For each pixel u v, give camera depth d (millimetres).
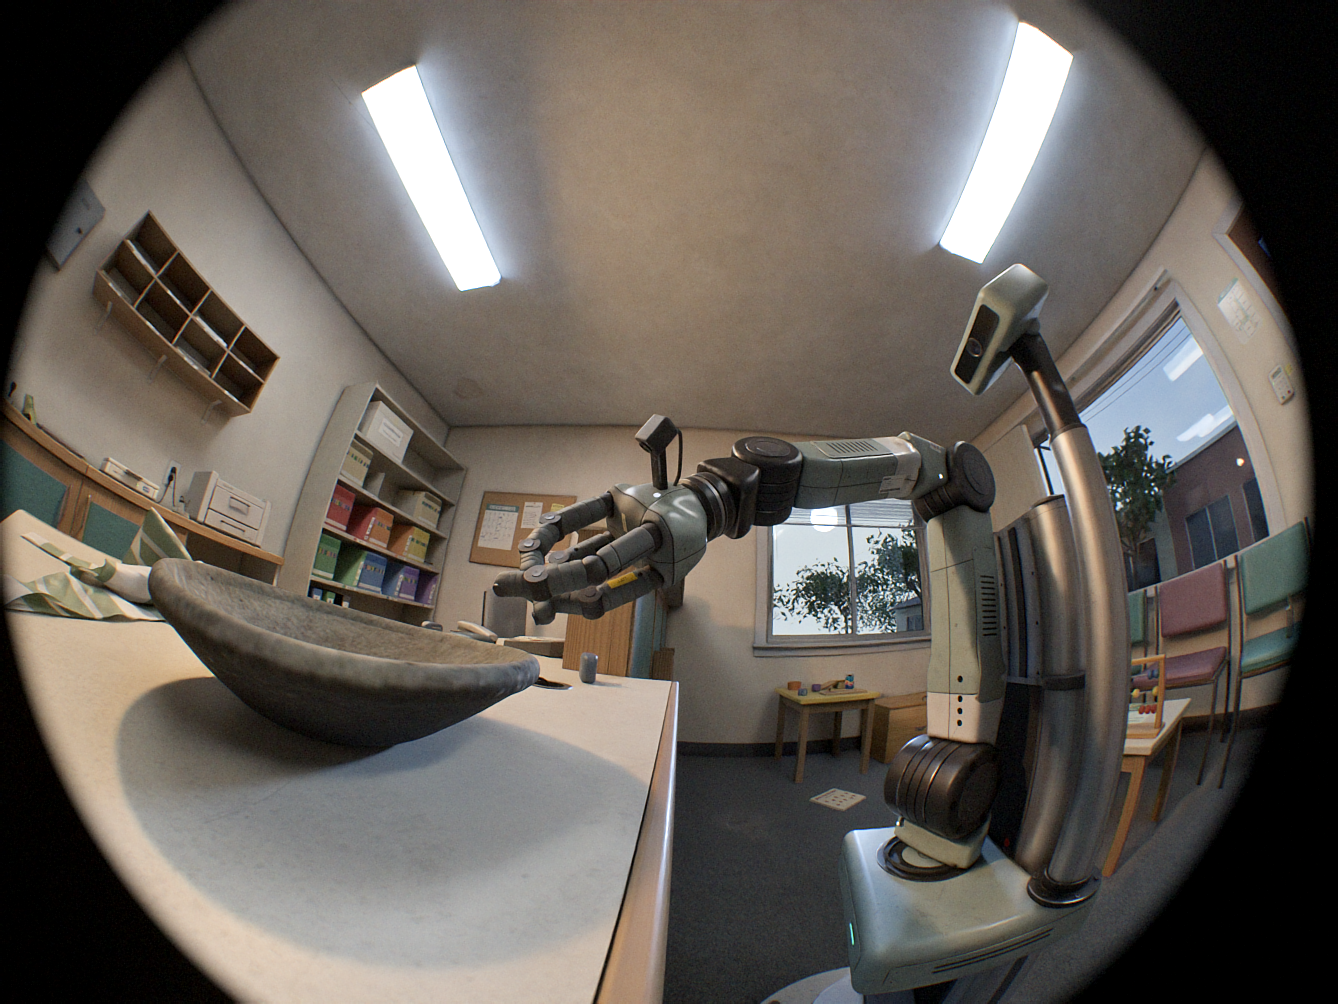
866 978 83
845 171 961
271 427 1299
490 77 657
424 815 90
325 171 807
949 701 299
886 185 960
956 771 224
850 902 199
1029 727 221
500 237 1399
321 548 1462
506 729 233
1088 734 121
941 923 101
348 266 1387
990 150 578
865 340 1822
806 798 1293
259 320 1064
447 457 2711
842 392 2299
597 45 591
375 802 84
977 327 274
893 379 2075
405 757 135
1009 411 2007
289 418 1422
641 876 80
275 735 90
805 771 1660
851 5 302
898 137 743
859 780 1404
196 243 493
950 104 513
